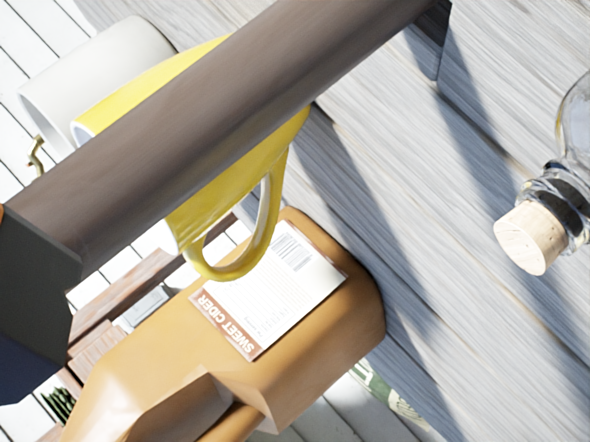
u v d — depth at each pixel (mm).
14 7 3227
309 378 698
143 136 364
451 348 669
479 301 578
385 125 523
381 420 2729
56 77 696
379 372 852
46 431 2704
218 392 695
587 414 562
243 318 681
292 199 731
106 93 693
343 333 694
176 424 693
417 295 659
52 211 352
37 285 100
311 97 393
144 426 669
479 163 469
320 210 697
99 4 796
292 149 661
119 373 671
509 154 450
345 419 2735
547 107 396
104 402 667
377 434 2718
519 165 448
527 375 594
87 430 666
